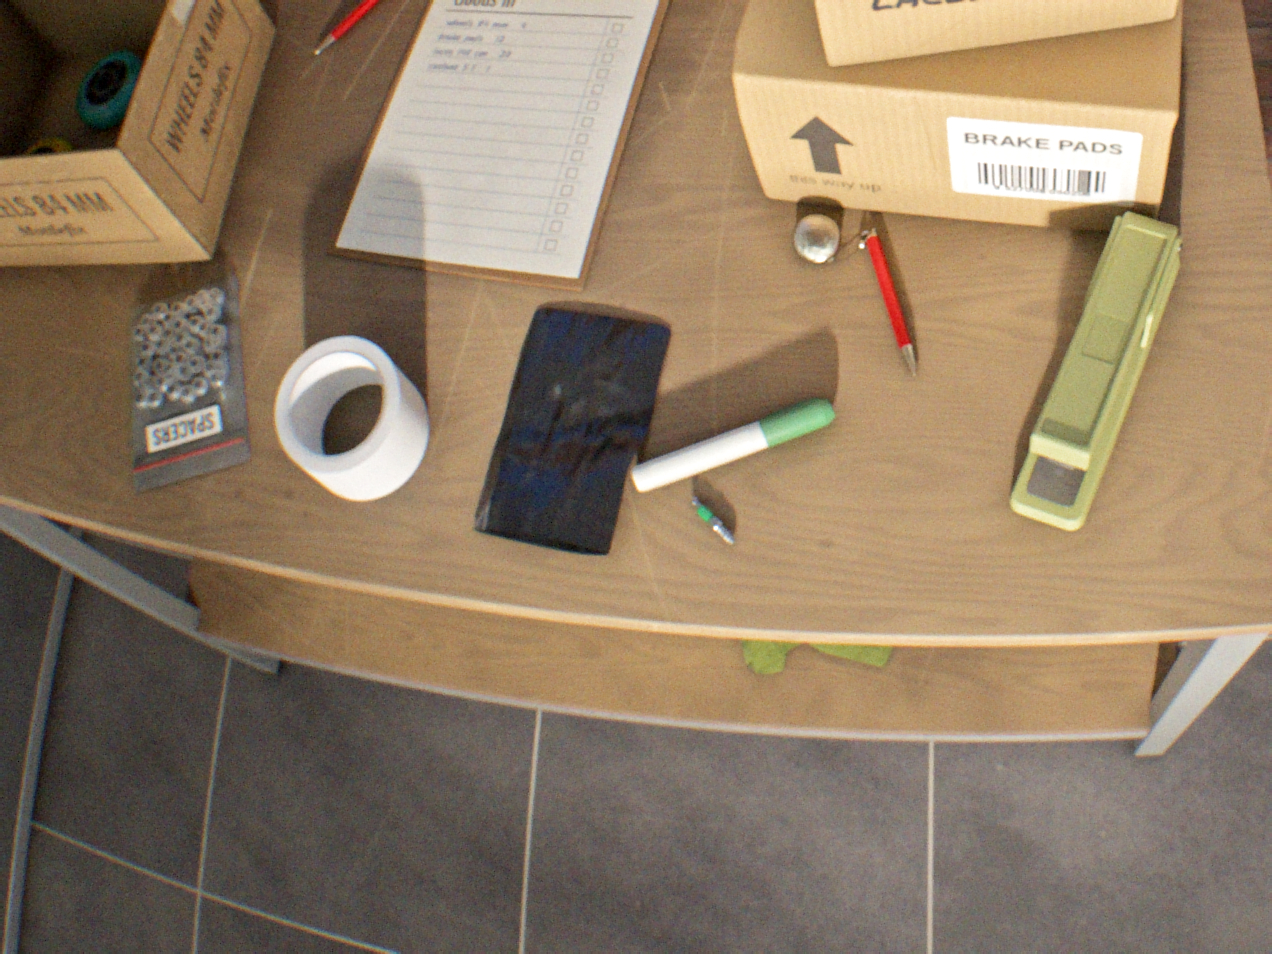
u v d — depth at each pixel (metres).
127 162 0.719
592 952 1.112
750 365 0.781
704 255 0.834
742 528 0.709
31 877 1.028
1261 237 0.835
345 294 0.809
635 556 0.695
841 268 0.827
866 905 1.172
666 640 1.186
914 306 0.808
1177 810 1.243
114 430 0.724
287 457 0.724
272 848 1.143
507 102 0.915
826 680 1.162
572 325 0.792
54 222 0.766
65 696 1.226
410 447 0.717
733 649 1.182
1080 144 0.766
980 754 1.297
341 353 0.727
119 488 0.695
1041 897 1.178
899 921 1.160
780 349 0.789
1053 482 0.714
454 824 1.203
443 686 1.134
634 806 1.242
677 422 0.755
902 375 0.776
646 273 0.825
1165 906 1.164
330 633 1.159
